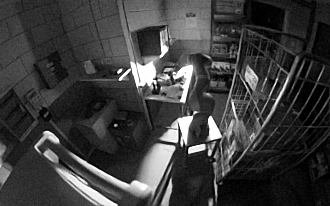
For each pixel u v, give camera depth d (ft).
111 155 6.138
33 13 2.234
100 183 1.342
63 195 1.082
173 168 5.357
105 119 5.364
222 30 6.157
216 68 7.899
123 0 3.087
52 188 1.129
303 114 5.723
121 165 5.677
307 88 5.338
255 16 11.088
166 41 5.019
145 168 5.486
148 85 6.145
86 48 4.310
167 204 4.184
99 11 3.175
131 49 4.220
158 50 4.605
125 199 1.107
